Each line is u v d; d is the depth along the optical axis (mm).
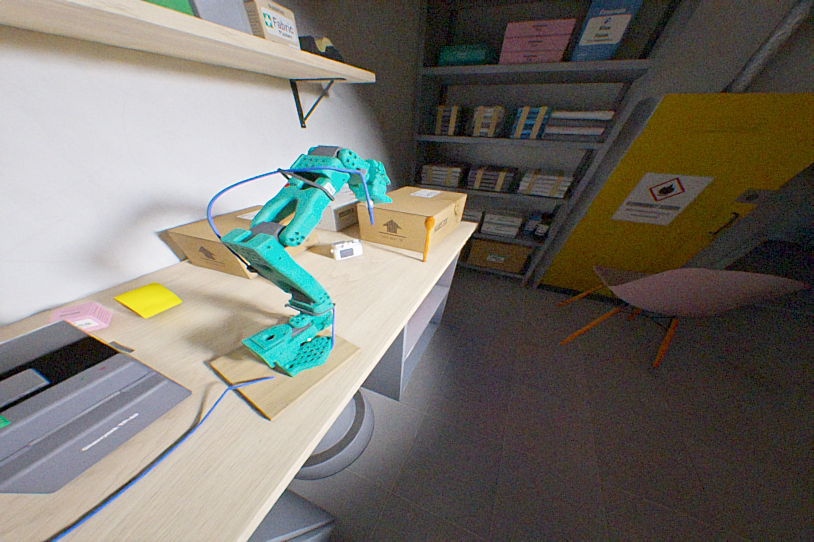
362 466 902
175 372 349
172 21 320
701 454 965
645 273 1396
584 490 859
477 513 801
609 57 996
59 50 372
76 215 447
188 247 542
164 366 356
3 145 361
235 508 229
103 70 414
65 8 270
